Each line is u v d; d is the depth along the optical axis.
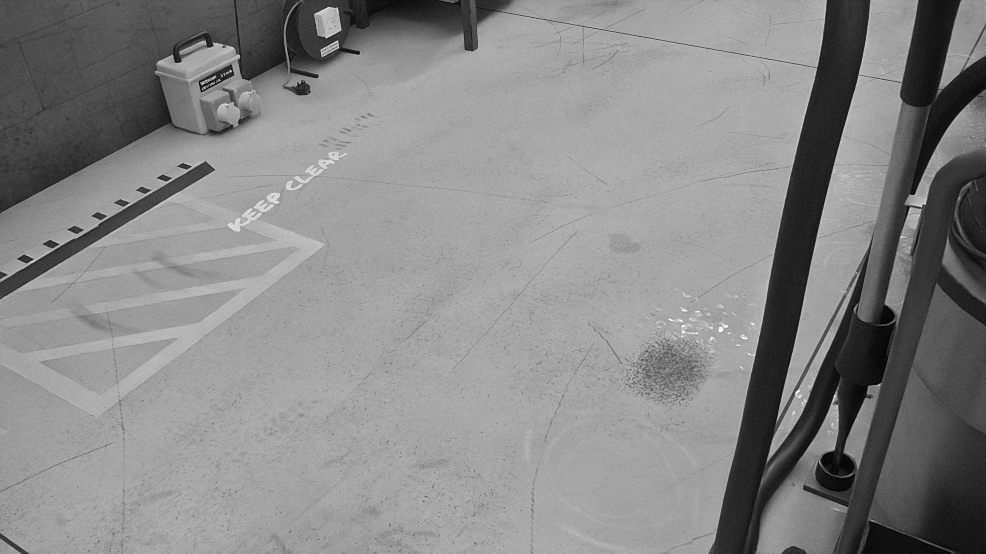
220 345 2.141
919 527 1.185
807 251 1.011
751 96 3.044
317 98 3.217
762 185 2.586
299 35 3.260
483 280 2.292
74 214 2.662
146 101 3.017
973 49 3.250
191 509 1.748
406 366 2.046
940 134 1.394
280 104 3.193
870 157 2.679
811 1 3.712
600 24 3.634
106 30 2.818
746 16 3.619
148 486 1.800
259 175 2.791
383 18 3.819
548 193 2.614
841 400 1.431
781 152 2.731
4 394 2.043
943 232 0.849
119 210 2.616
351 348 2.107
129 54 2.912
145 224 2.596
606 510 1.692
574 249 2.380
